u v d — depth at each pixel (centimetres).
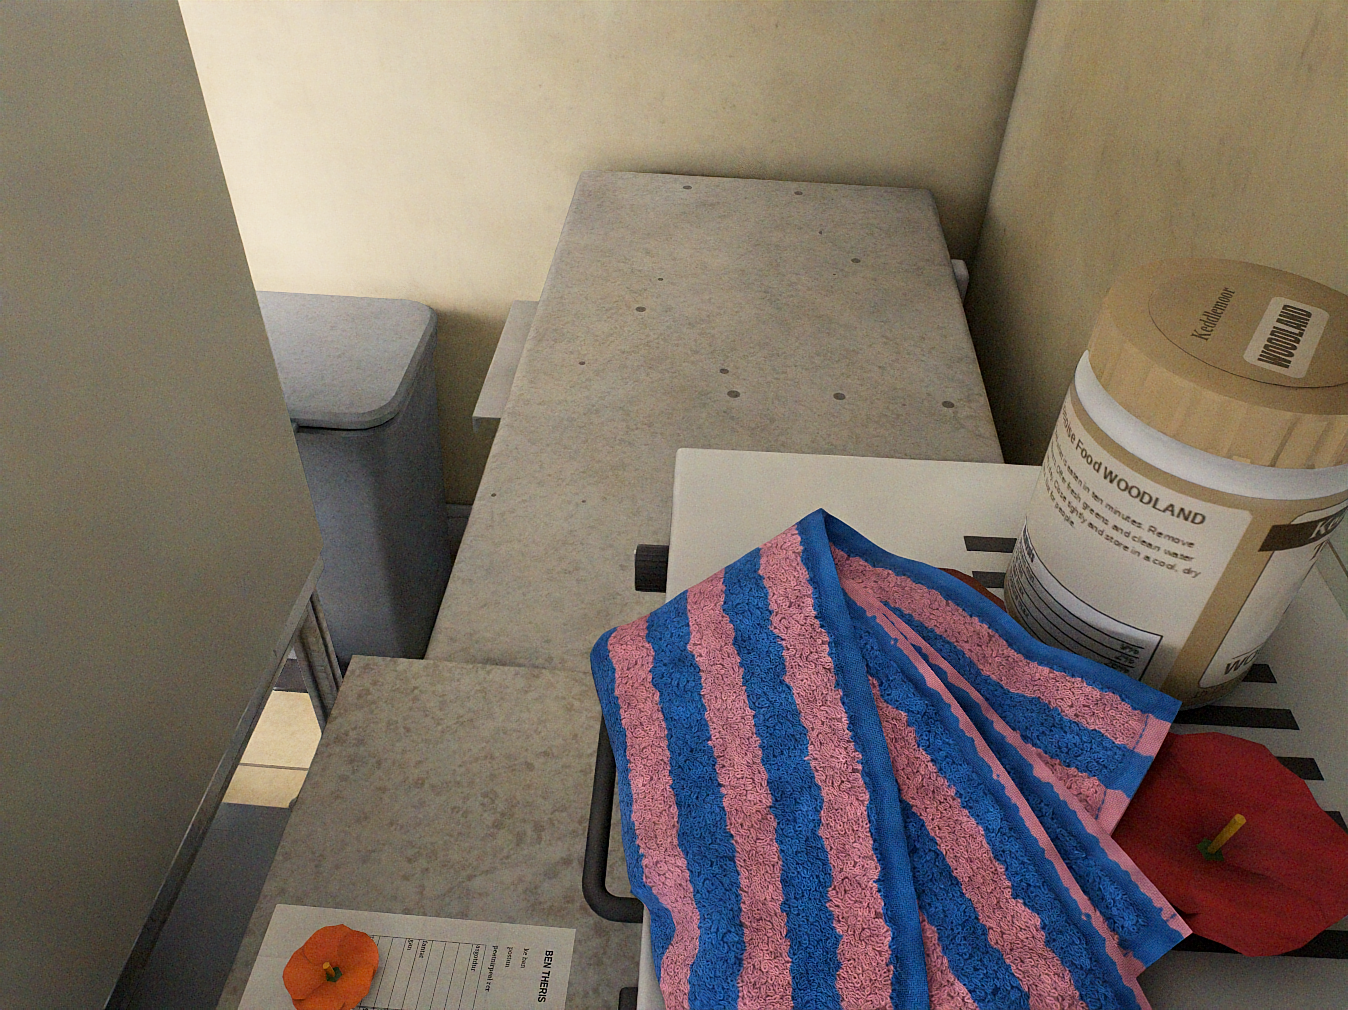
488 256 167.9
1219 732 42.0
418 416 163.5
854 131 150.2
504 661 83.3
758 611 38.6
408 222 164.9
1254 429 33.2
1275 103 74.5
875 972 31.9
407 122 154.0
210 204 79.9
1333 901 34.2
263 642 95.6
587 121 152.0
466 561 91.5
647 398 110.5
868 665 37.2
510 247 166.5
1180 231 88.9
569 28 143.5
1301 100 71.0
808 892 33.5
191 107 76.1
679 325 121.4
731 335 120.1
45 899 65.7
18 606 61.1
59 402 63.5
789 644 37.8
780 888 33.4
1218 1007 33.7
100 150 65.6
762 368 115.3
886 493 52.5
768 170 155.0
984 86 144.7
